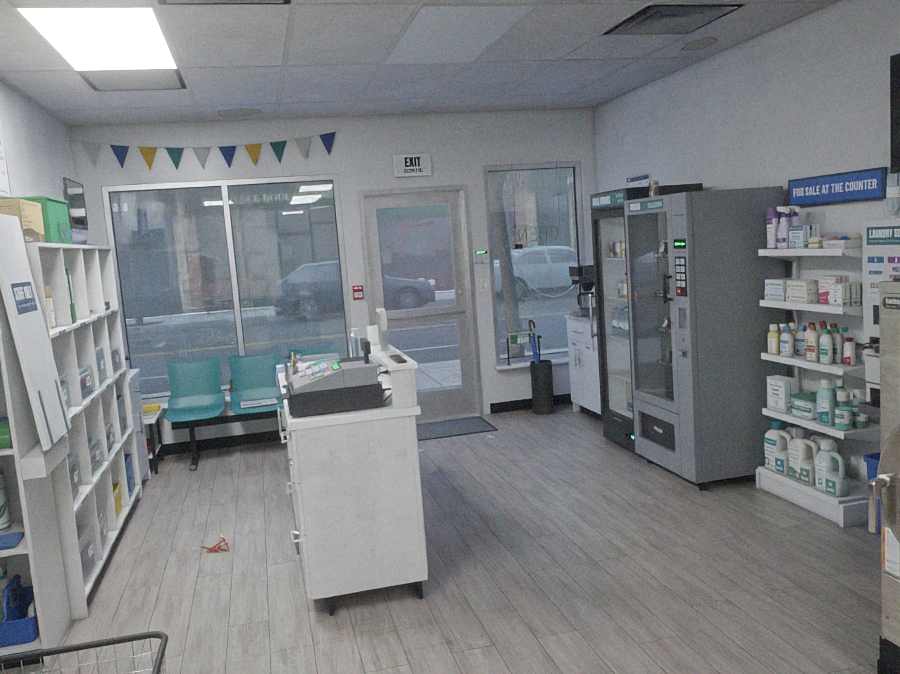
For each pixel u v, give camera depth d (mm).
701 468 4774
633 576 3729
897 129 3845
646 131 6396
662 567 3803
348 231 6894
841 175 4242
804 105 4579
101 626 3621
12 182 4611
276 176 6702
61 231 4062
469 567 3969
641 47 4996
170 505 5334
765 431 4854
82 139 6314
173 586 4005
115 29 3769
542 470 5500
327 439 3452
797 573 3634
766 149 4952
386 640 3299
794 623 3192
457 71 5304
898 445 2341
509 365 7288
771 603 3371
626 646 3112
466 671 3018
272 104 5991
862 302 4072
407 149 6945
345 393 3506
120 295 6519
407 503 3569
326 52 4528
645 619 3314
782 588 3499
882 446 2599
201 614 3667
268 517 4945
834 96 4342
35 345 3330
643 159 6491
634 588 3605
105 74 4653
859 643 3009
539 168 7307
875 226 3825
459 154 7061
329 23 3950
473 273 7196
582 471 5409
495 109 7011
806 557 3796
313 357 5237
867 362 3965
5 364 3138
